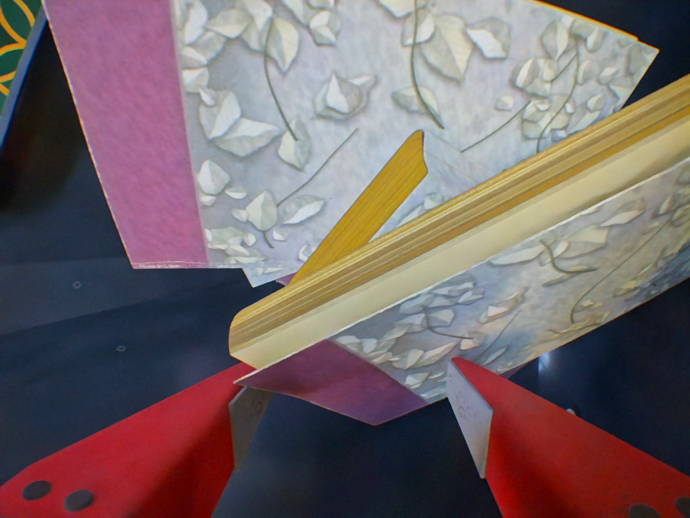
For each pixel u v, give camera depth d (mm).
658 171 80
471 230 84
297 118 100
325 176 117
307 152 109
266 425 169
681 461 108
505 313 110
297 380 108
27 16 234
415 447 177
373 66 91
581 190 80
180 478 61
